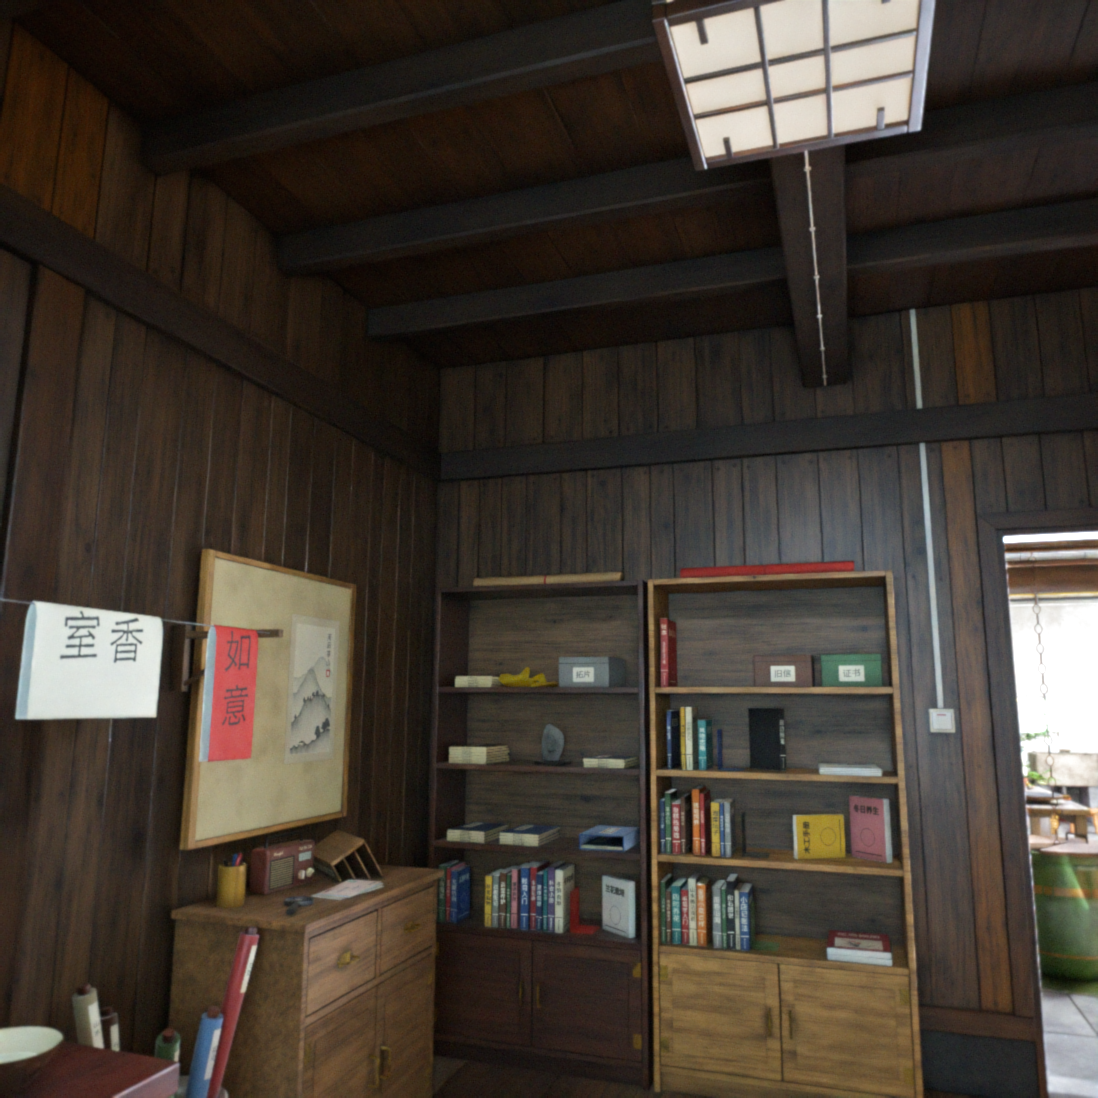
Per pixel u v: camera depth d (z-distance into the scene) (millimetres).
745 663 3603
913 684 3424
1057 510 3339
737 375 3861
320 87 2324
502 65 2145
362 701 3507
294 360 3180
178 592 2565
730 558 3738
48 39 2190
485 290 3535
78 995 1948
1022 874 3177
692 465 3860
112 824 2292
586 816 3710
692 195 2645
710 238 3125
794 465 3715
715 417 3862
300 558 3155
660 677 3510
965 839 3276
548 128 2527
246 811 2726
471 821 3872
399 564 3856
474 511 4169
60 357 2184
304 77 2328
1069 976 4436
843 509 3619
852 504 3611
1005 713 3282
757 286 3219
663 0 1510
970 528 3451
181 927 2435
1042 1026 3098
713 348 3918
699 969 3176
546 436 4111
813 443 3674
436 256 3267
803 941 3300
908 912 2988
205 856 2616
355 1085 2494
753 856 3260
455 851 3774
